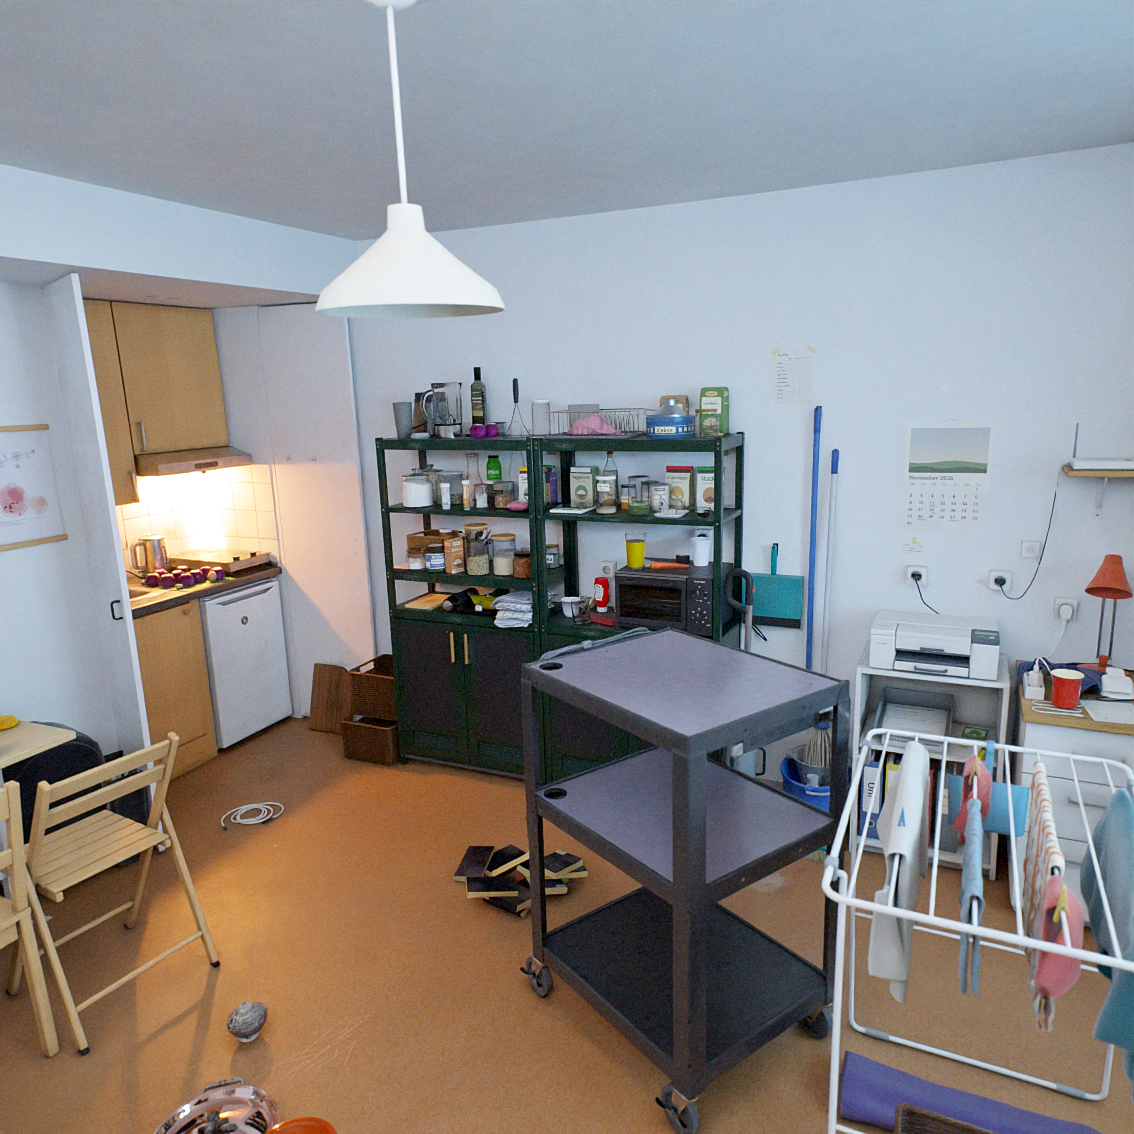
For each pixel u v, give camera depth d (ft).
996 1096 7.389
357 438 14.212
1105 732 8.867
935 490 10.839
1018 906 4.919
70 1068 8.022
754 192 10.926
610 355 12.261
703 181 10.201
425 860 11.146
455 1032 8.222
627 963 8.116
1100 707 9.209
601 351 12.304
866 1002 8.462
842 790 7.365
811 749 11.628
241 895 10.545
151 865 11.294
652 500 11.820
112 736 12.561
